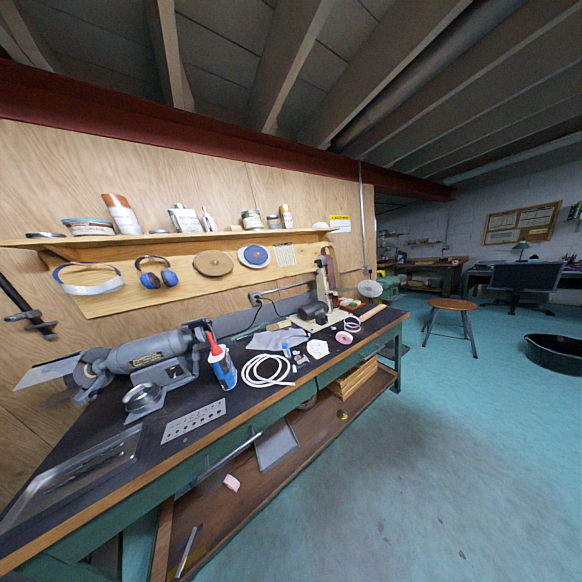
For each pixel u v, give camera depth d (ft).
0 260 1.636
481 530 1.851
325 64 2.322
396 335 2.983
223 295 2.861
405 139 3.922
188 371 1.930
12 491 1.954
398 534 1.897
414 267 9.032
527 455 2.399
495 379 3.671
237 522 1.813
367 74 2.222
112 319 2.153
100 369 1.605
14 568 0.901
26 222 1.676
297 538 1.963
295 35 1.657
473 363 4.197
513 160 4.809
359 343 2.227
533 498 2.018
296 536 1.977
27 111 1.666
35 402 1.926
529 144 4.500
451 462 2.435
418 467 2.429
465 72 2.260
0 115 1.490
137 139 2.107
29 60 1.493
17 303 1.673
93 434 1.397
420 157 4.684
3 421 1.825
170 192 2.237
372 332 2.414
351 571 1.718
